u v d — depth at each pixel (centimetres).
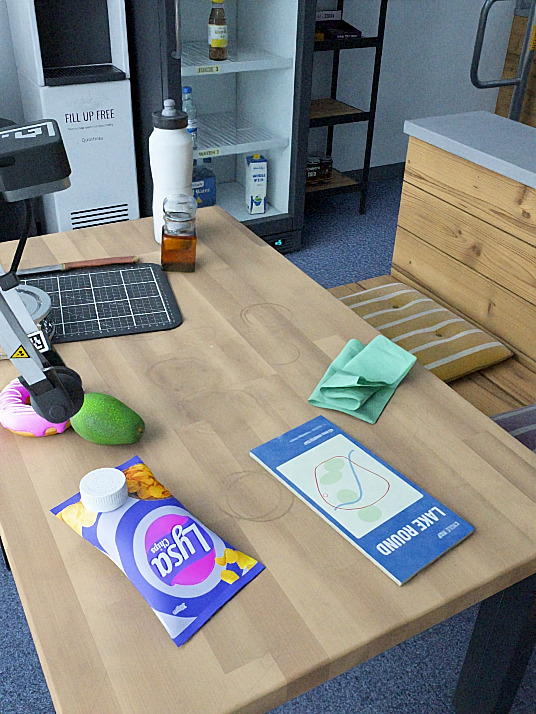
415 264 175.9
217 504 74.6
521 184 140.9
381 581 67.0
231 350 99.4
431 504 74.6
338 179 335.5
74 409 54.7
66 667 58.7
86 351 98.1
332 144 351.6
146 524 66.1
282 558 68.9
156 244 127.8
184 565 64.9
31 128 45.6
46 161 43.4
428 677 139.3
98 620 62.5
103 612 63.2
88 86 245.5
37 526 71.3
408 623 63.7
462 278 162.3
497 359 148.1
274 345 100.8
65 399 52.8
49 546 69.3
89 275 116.2
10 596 152.1
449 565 68.8
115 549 64.8
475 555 69.9
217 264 121.8
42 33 242.6
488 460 81.7
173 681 57.9
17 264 47.3
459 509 75.1
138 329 102.7
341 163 359.9
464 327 153.9
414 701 135.1
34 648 142.0
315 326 105.5
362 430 85.6
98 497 65.1
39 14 239.3
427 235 169.3
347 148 357.2
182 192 122.3
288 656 60.1
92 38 251.1
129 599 64.4
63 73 251.7
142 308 107.8
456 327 153.6
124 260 119.3
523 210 142.0
